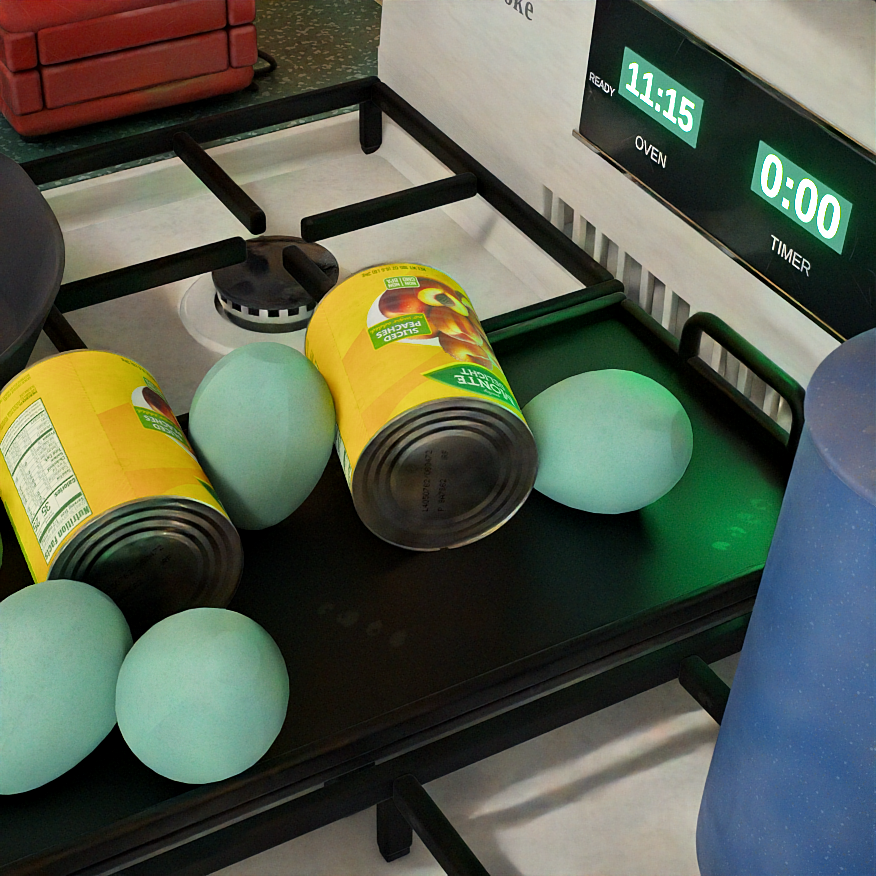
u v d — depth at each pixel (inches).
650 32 35.75
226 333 39.18
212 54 44.64
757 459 33.69
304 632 30.09
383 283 32.50
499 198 40.44
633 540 31.94
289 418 30.38
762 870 24.32
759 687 23.69
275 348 30.86
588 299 37.42
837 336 33.14
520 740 28.65
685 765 30.33
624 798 29.77
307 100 43.59
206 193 43.81
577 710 28.97
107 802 27.31
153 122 45.32
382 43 44.76
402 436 30.16
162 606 29.24
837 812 23.00
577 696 28.89
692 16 34.68
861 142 31.57
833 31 32.16
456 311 32.27
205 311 39.78
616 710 31.25
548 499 32.74
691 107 35.16
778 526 23.25
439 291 32.57
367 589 30.90
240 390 30.37
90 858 26.37
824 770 22.89
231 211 40.40
